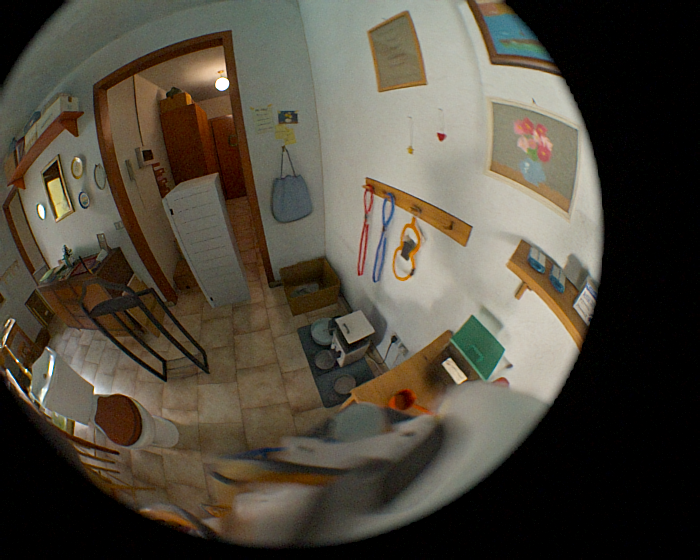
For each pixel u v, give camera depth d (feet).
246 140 3.952
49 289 2.512
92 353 3.200
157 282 5.088
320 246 5.863
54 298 2.693
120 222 3.946
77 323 3.384
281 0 2.131
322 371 3.411
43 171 2.106
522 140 0.419
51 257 3.338
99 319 3.541
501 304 0.813
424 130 1.483
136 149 4.730
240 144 3.964
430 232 1.815
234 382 3.354
